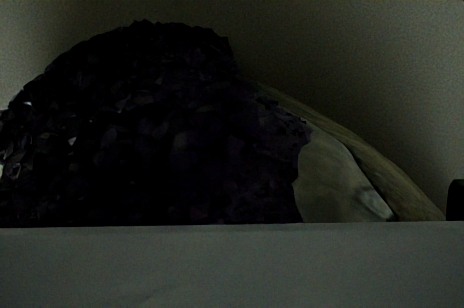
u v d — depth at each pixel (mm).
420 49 224
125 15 231
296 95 227
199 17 229
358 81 226
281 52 227
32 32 233
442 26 224
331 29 226
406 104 225
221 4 228
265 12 228
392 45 225
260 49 228
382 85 225
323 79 226
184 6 229
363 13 225
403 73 225
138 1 230
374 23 225
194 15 229
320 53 226
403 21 225
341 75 226
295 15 227
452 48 224
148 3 230
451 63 224
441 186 224
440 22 224
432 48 224
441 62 224
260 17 228
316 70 227
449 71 224
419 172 225
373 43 225
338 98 226
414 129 225
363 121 226
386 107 225
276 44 227
